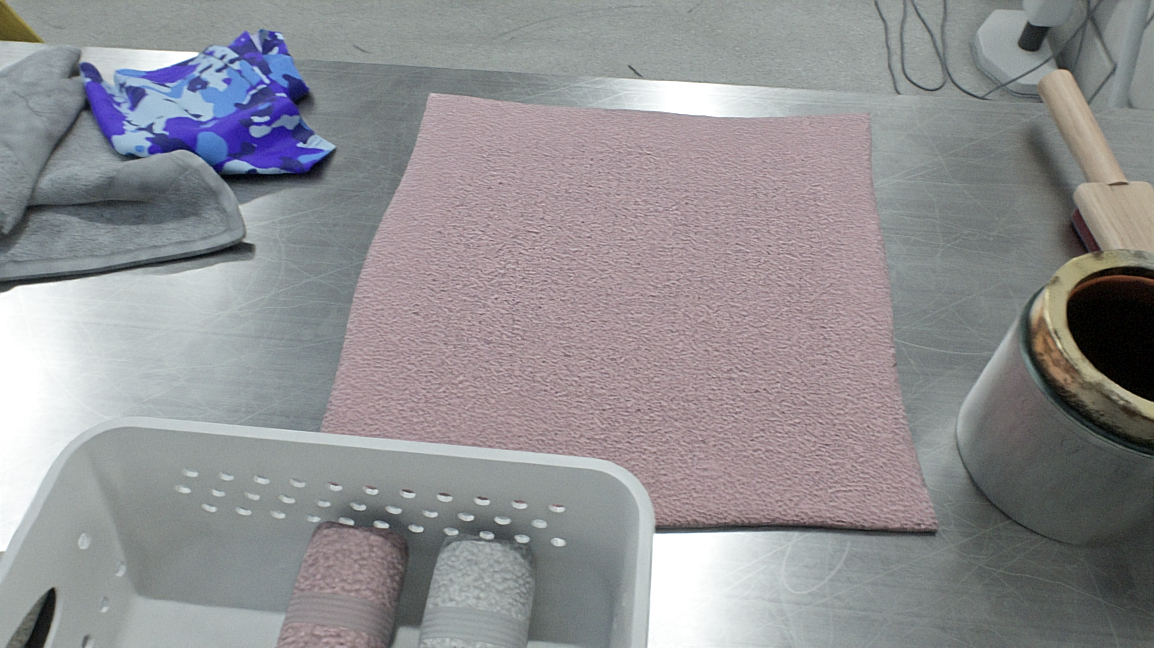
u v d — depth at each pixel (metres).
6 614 0.317
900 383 0.461
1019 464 0.390
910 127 0.589
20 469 0.434
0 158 0.514
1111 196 0.509
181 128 0.552
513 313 0.488
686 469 0.425
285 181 0.561
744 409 0.448
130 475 0.374
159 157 0.522
